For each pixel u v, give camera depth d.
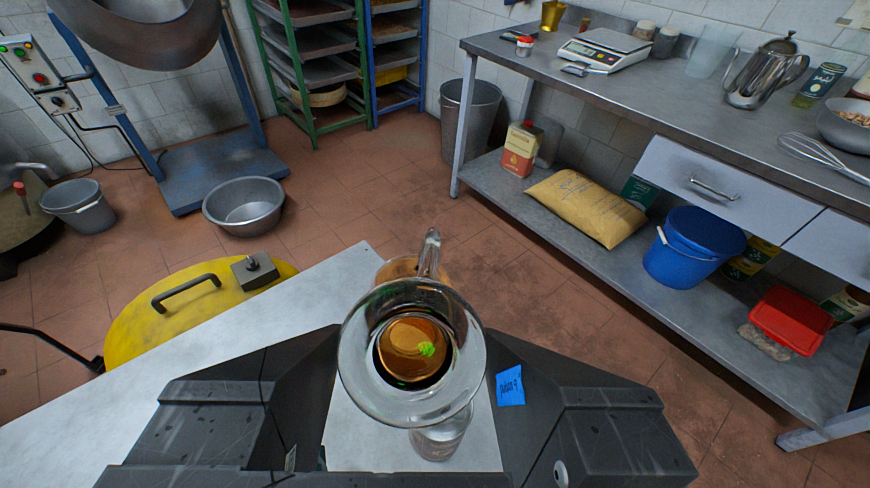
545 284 1.659
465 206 2.029
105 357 0.820
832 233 0.843
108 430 0.462
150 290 0.815
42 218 1.639
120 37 1.241
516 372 0.117
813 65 1.136
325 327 0.159
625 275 1.457
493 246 1.817
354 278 0.650
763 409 1.296
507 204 1.746
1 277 1.539
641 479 0.074
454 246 1.806
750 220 0.960
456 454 0.458
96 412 0.477
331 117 2.697
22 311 1.457
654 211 1.753
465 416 0.384
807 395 1.136
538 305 1.575
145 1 1.540
